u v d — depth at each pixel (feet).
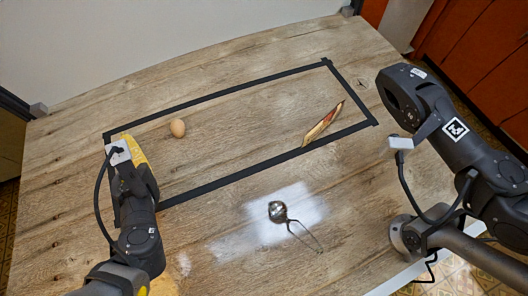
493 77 4.333
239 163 2.135
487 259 1.113
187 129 2.305
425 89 1.168
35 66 2.091
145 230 1.151
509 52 3.969
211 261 1.766
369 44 2.854
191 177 2.081
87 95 2.562
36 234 1.838
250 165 2.125
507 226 0.894
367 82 2.552
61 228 1.864
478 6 4.137
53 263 1.730
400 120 1.278
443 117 1.077
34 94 2.308
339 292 1.642
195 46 2.773
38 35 1.899
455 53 4.876
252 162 2.137
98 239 1.828
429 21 5.013
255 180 2.062
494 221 0.942
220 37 2.810
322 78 2.575
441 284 3.561
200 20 2.507
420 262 1.715
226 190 2.025
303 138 2.027
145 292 0.973
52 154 2.208
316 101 2.431
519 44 3.820
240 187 2.035
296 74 2.604
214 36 2.763
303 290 1.660
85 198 1.992
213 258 1.776
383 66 2.673
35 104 2.378
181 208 1.957
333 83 2.542
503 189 0.886
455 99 5.385
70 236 1.833
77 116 2.424
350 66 2.664
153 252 1.085
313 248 1.799
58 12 1.827
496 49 4.124
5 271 3.746
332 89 2.503
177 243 1.827
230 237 1.849
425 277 3.627
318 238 1.833
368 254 1.760
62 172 2.113
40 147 2.250
